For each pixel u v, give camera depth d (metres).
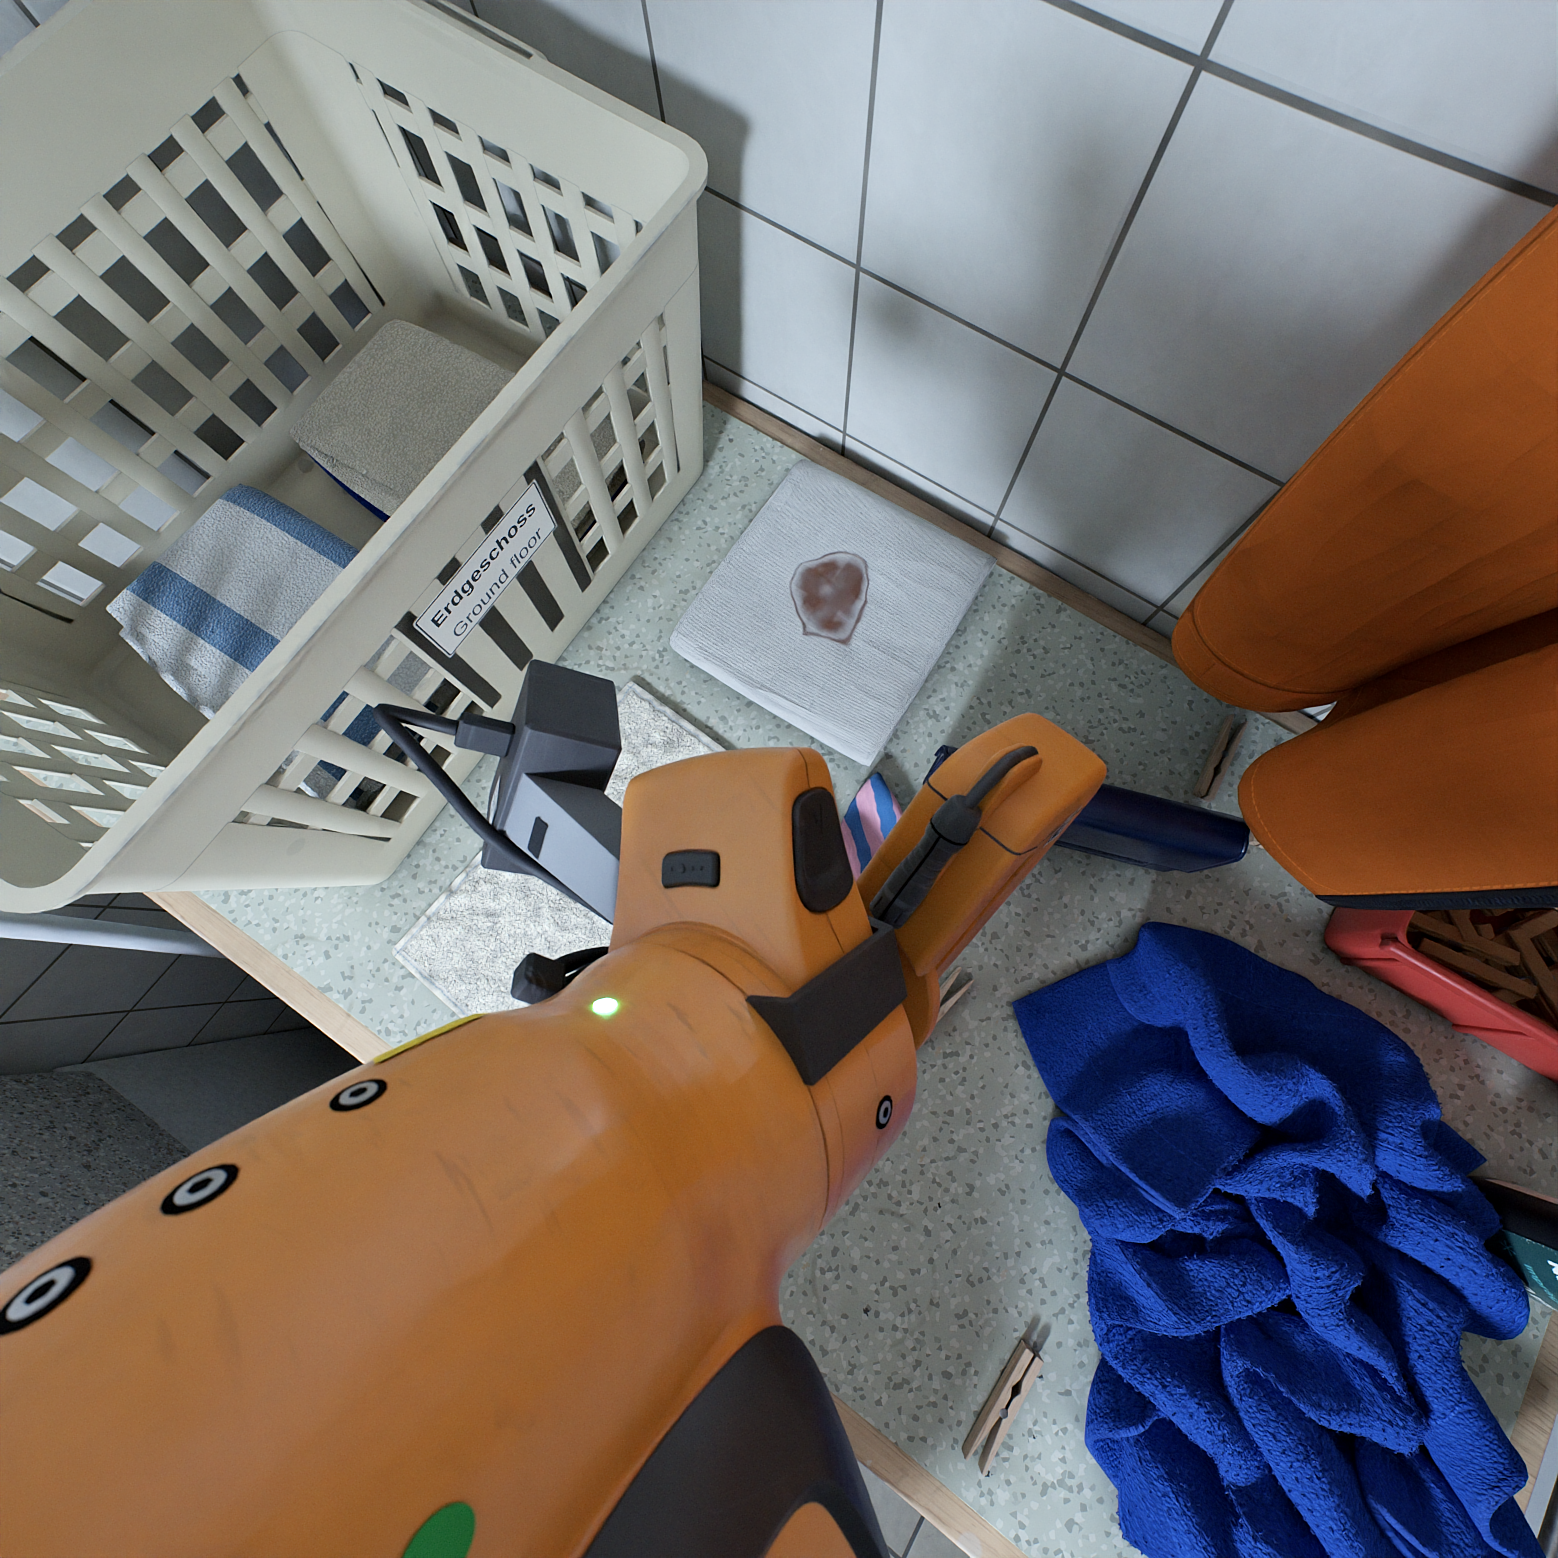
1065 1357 0.454
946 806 0.187
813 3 0.353
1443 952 0.484
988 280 0.415
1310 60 0.276
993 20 0.318
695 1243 0.124
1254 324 0.356
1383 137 0.281
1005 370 0.460
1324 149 0.292
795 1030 0.153
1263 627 0.363
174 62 0.450
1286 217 0.316
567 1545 0.101
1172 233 0.344
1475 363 0.223
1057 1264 0.467
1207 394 0.397
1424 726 0.317
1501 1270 0.417
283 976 0.520
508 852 0.245
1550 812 0.280
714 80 0.413
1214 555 0.487
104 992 0.880
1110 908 0.523
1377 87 0.272
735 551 0.571
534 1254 0.104
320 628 0.323
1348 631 0.335
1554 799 0.276
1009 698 0.564
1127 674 0.568
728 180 0.462
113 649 0.573
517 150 0.454
